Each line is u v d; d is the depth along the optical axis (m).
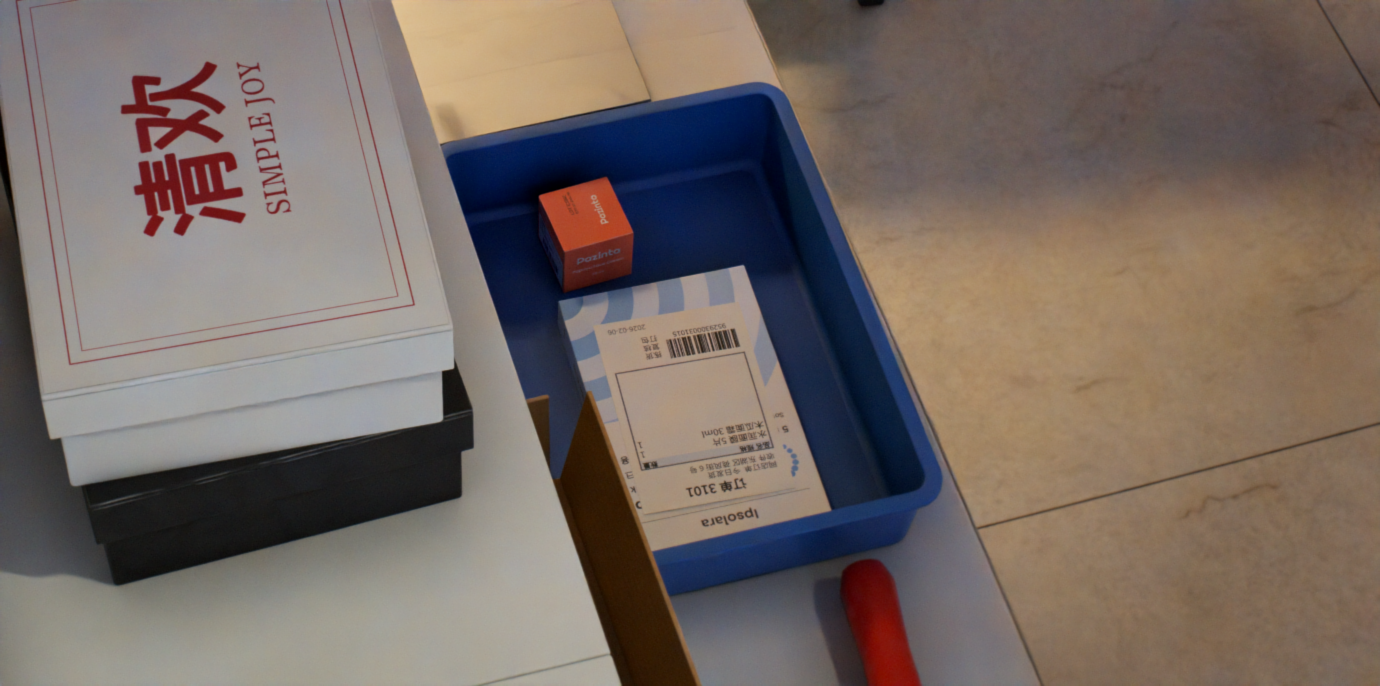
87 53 1.273
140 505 1.217
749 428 1.875
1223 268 3.056
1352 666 2.740
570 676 1.233
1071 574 2.819
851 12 3.304
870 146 3.176
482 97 2.036
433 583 1.264
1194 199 3.117
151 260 1.198
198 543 1.259
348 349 1.172
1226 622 2.777
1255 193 3.121
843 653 1.800
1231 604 2.790
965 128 3.189
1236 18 3.286
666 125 2.009
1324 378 2.960
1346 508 2.857
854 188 3.139
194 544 1.259
